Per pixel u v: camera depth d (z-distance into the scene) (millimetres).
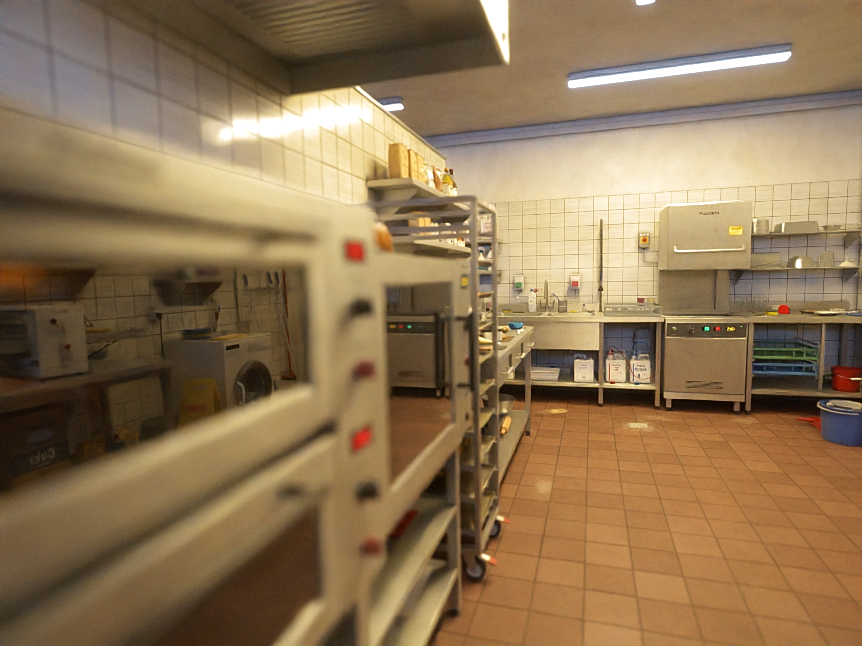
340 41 1764
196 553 531
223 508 570
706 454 3640
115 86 1289
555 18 3265
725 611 1952
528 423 4141
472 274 2029
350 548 881
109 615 435
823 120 4796
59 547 393
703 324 4591
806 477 3194
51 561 388
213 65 1620
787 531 2539
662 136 5210
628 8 3162
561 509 2833
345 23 1641
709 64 3863
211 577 469
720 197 5106
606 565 2279
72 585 429
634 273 5411
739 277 4990
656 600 2030
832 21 3387
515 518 2740
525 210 5680
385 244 1604
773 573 2190
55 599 410
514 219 5726
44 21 1121
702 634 1831
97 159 425
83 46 1207
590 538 2515
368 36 1732
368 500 914
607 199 5418
